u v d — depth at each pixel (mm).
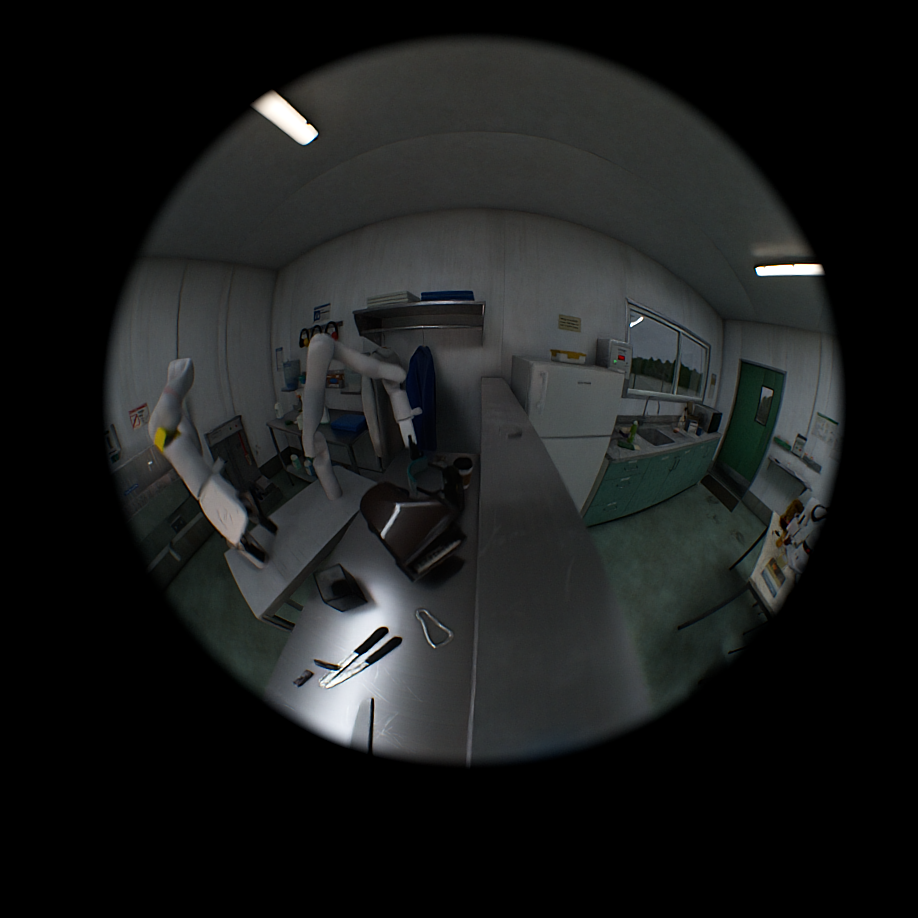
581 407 863
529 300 1289
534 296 1277
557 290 1248
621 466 1021
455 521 477
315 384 463
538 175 537
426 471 704
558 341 1368
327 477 622
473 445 1647
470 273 1245
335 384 1455
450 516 316
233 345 786
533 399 861
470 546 393
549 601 114
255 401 1242
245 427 1056
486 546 207
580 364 980
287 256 958
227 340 678
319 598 138
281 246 728
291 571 223
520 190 742
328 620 96
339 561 264
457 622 182
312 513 524
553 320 1323
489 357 1431
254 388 1218
